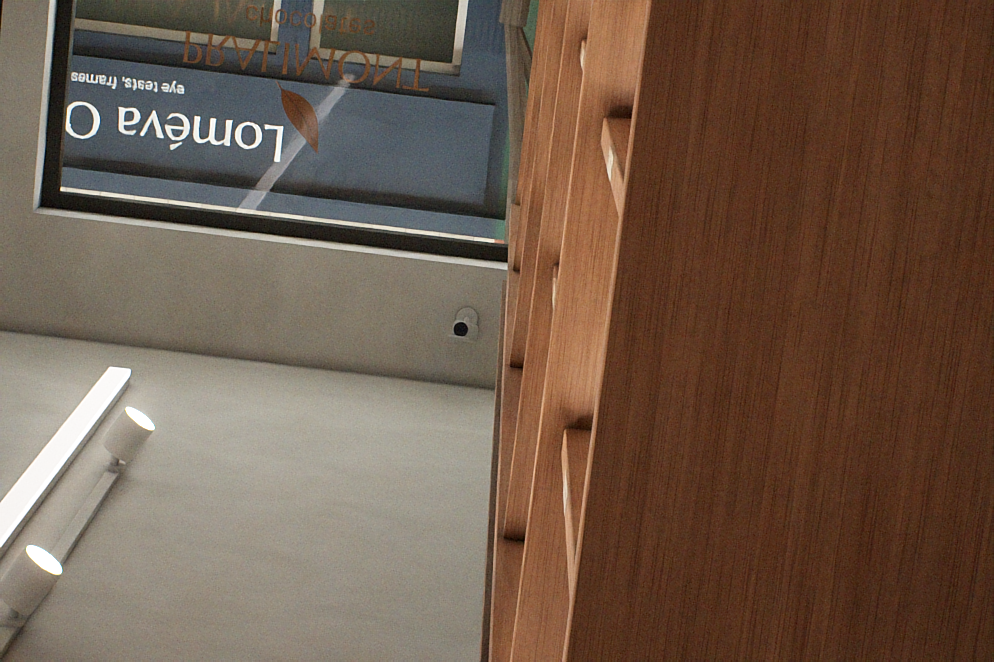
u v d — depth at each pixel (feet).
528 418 11.564
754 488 4.903
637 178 4.786
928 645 4.961
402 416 24.641
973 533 4.915
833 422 4.875
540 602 8.319
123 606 17.805
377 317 26.236
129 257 26.143
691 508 4.912
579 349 8.150
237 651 17.146
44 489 20.191
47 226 26.089
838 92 4.750
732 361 4.854
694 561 4.933
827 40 4.731
